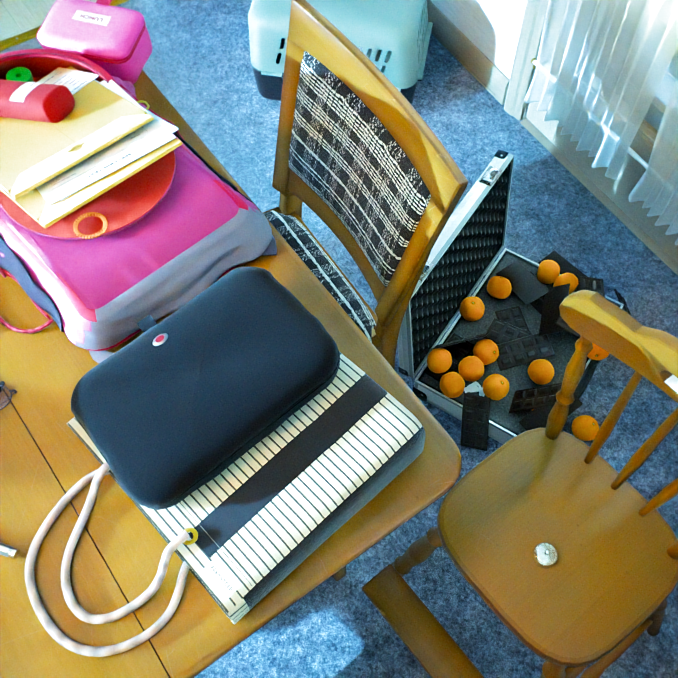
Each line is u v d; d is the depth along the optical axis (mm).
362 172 1480
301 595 1104
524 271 2123
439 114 2501
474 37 2497
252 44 2368
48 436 1209
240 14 2704
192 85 2562
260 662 1771
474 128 2473
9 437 1209
